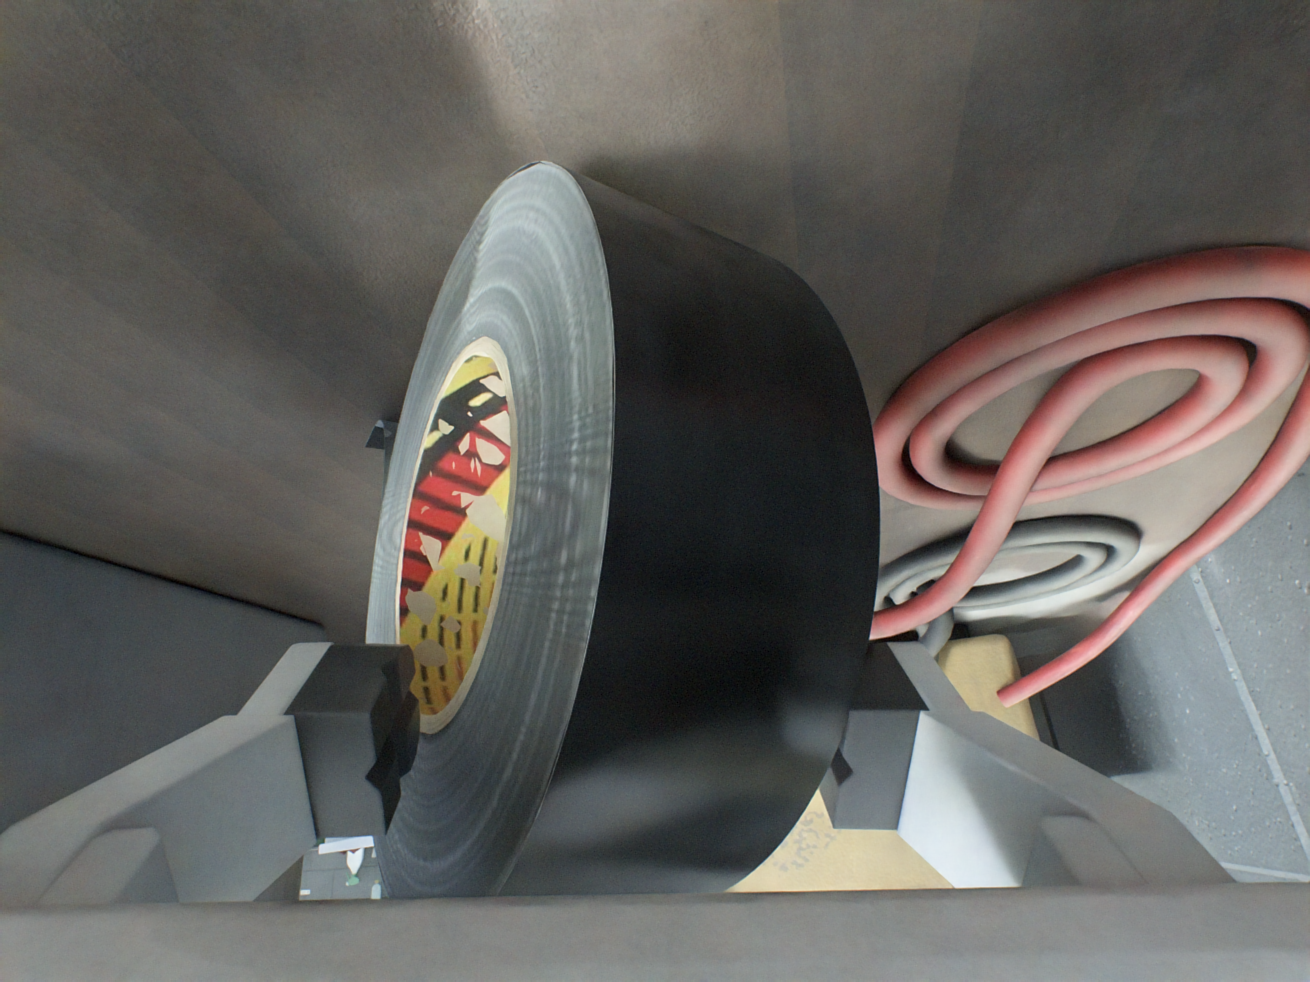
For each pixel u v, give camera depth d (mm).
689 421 71
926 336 170
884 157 122
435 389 131
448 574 138
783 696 77
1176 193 136
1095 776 72
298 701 81
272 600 299
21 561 219
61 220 120
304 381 165
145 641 250
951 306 161
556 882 76
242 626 288
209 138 109
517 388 91
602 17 97
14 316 139
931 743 82
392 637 131
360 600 309
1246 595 316
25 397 162
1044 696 697
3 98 100
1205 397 193
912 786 85
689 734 72
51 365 153
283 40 97
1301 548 273
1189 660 383
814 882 398
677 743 72
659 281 77
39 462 187
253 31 95
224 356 155
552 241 88
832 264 145
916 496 233
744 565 73
